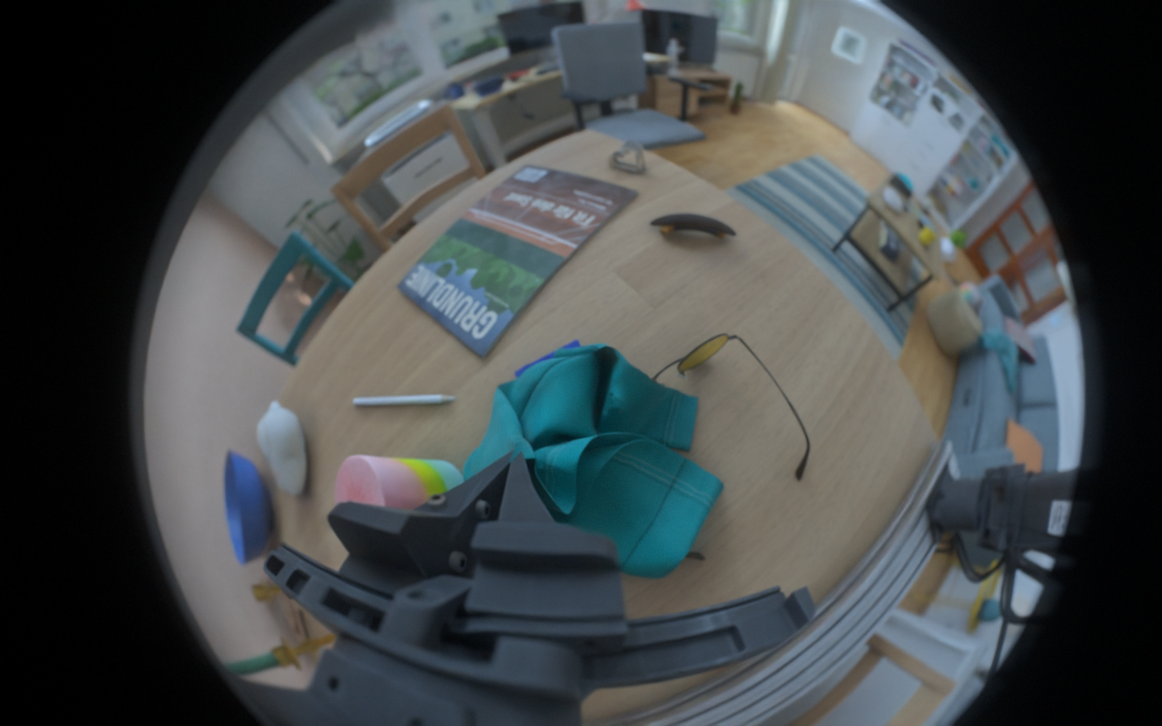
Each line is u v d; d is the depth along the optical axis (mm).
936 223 628
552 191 296
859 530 172
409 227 1405
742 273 247
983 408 457
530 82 626
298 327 443
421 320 268
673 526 167
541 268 261
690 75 998
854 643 115
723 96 1325
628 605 182
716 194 281
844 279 1040
